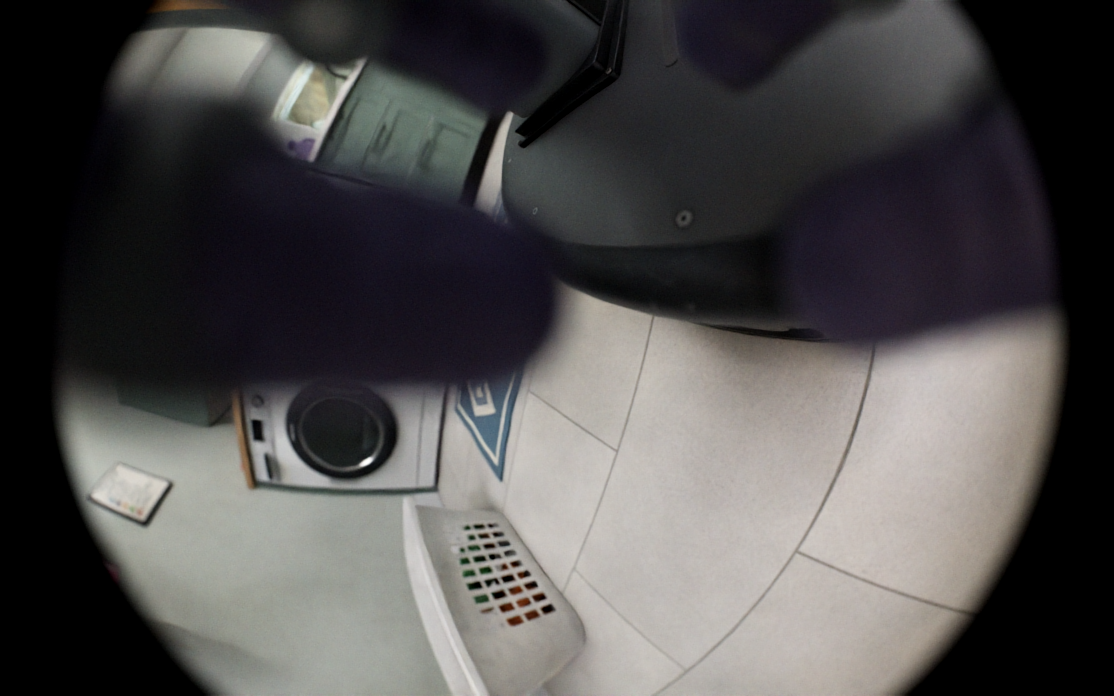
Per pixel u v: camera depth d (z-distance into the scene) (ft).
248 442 2.131
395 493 3.515
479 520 1.916
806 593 0.425
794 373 0.749
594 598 1.160
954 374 0.258
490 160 4.476
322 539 2.056
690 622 0.706
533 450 1.936
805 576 0.464
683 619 0.737
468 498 2.846
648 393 1.260
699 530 0.873
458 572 1.294
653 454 1.162
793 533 0.577
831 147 0.166
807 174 0.193
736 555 0.709
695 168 0.314
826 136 0.169
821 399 0.649
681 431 1.078
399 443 3.539
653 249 0.363
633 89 0.433
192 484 1.243
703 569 0.787
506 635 0.917
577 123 0.584
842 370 0.606
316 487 2.769
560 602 1.281
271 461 2.301
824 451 0.594
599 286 0.463
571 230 0.527
